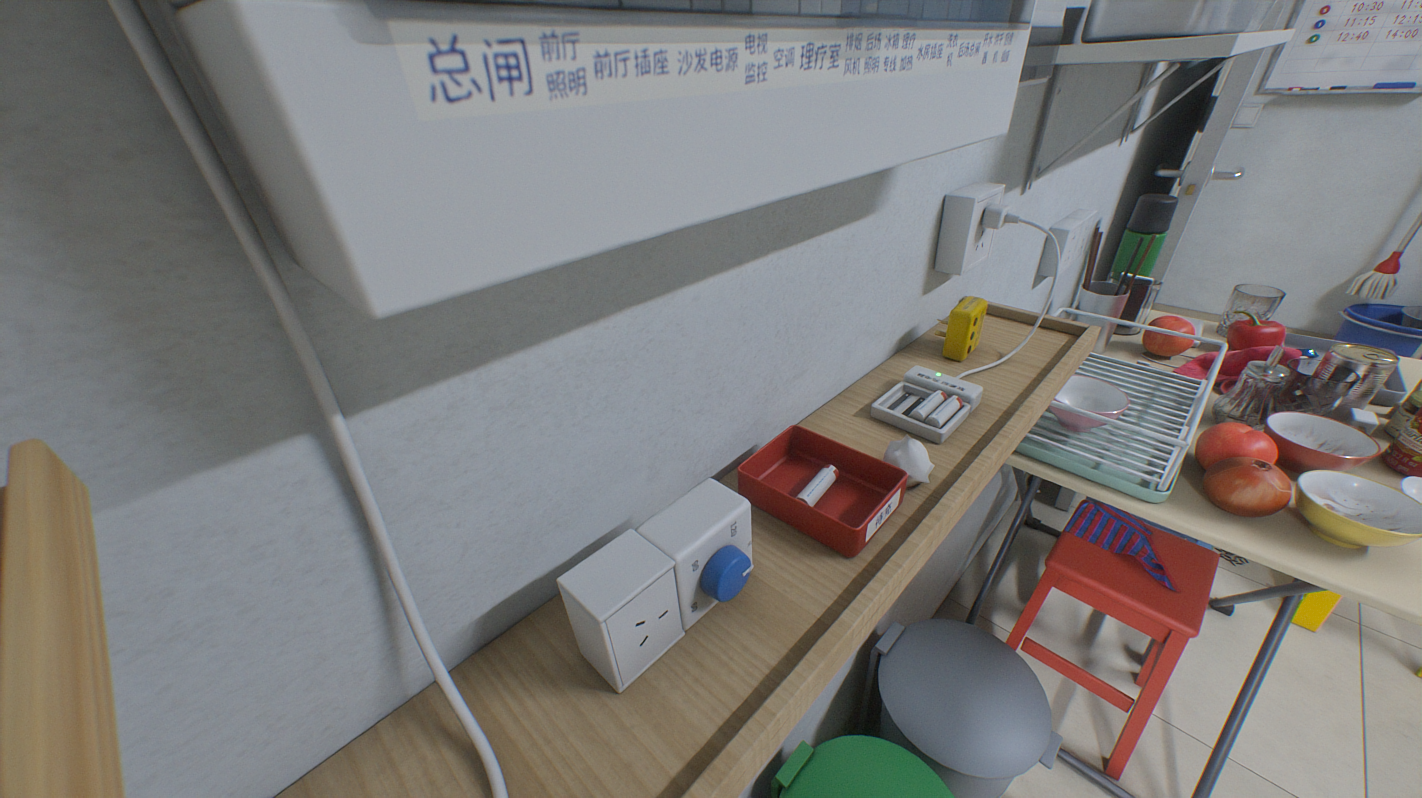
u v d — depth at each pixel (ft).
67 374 0.576
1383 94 7.139
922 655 3.117
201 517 0.697
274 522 0.757
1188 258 9.038
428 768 0.914
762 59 0.747
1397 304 7.796
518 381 0.963
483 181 0.538
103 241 0.562
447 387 0.871
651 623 1.006
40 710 0.279
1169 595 3.161
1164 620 3.053
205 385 0.654
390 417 0.822
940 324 2.333
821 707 3.150
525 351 0.952
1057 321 2.230
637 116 0.638
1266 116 7.846
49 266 0.543
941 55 1.087
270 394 0.703
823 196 1.437
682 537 1.038
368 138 0.459
